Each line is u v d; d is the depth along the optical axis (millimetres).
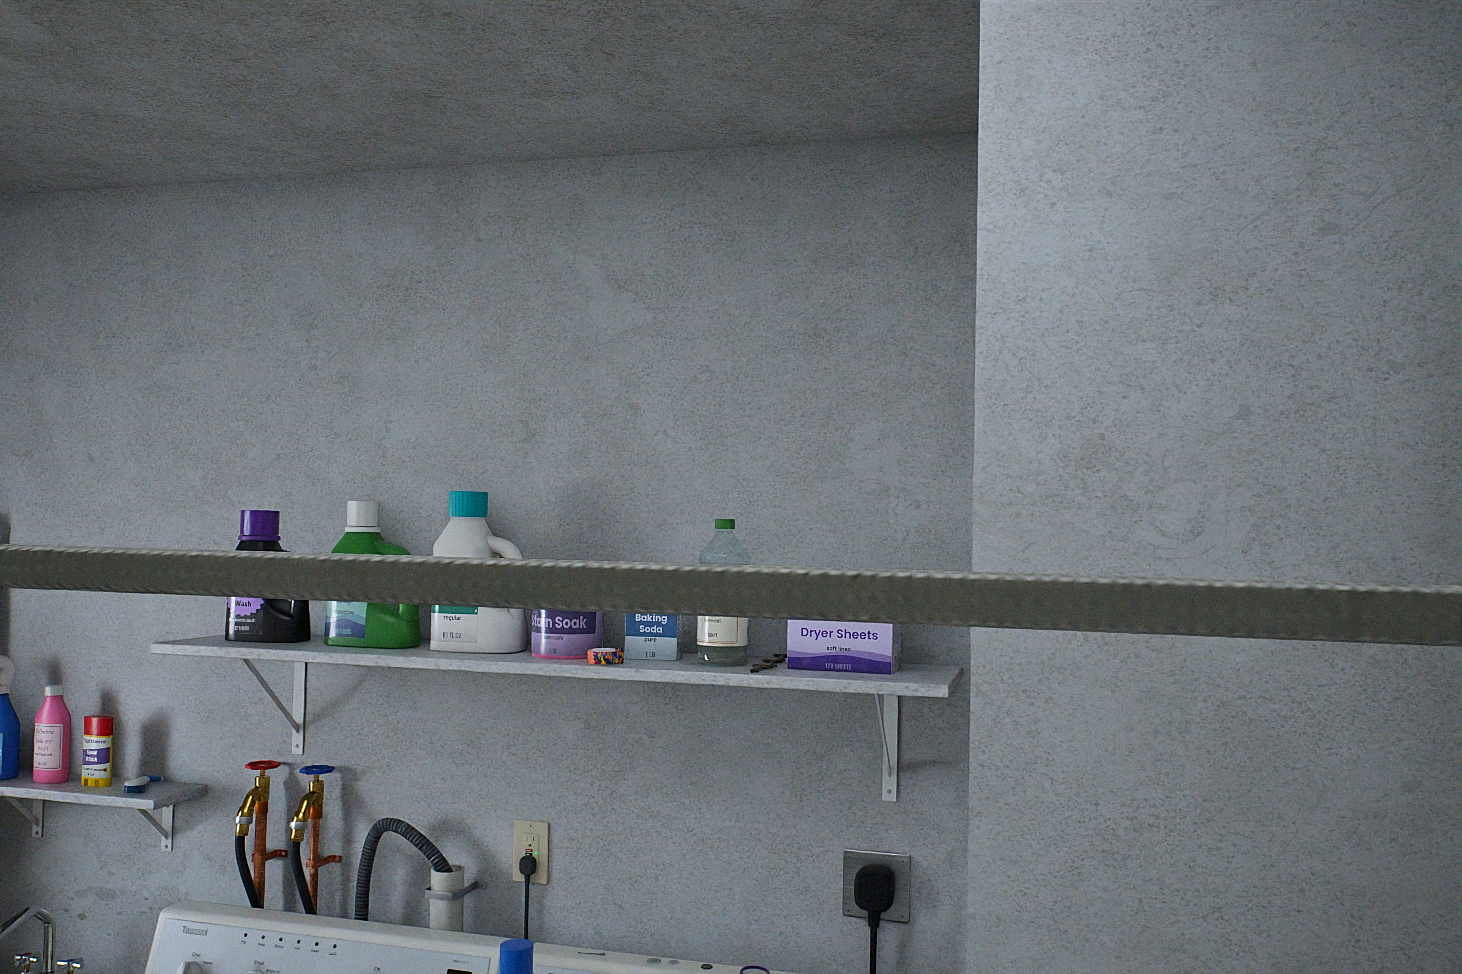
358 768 2340
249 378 2435
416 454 2331
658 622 2041
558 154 2247
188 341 2476
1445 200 1141
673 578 110
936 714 2056
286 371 2413
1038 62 1244
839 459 2115
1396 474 1144
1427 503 1137
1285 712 1162
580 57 1778
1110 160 1222
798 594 107
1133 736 1198
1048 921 1213
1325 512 1159
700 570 110
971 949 1231
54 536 2546
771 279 2158
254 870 2336
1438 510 1134
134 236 2519
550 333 2266
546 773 2238
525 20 1651
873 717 2084
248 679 2411
